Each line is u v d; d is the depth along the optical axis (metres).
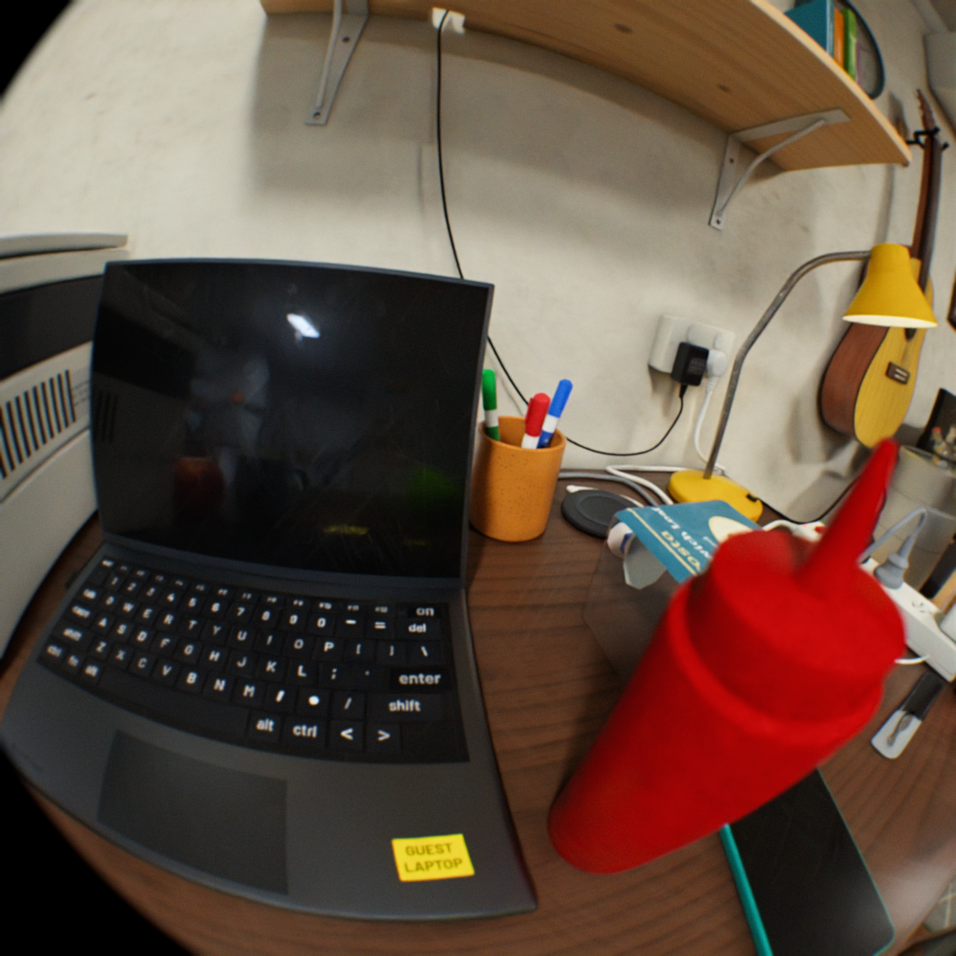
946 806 0.087
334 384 0.204
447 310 0.222
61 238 0.082
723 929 0.057
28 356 0.075
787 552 0.075
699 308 0.518
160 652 0.107
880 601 0.060
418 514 0.232
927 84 0.523
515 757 0.150
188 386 0.165
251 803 0.069
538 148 0.359
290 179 0.274
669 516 0.227
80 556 0.120
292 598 0.191
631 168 0.405
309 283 0.189
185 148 0.199
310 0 0.164
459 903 0.064
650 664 0.072
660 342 0.493
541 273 0.420
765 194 0.485
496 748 0.153
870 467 0.055
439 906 0.060
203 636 0.133
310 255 0.316
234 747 0.090
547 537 0.354
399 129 0.298
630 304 0.477
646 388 0.535
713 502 0.258
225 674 0.122
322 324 0.196
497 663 0.209
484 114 0.322
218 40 0.149
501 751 0.152
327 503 0.210
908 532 0.618
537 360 0.459
